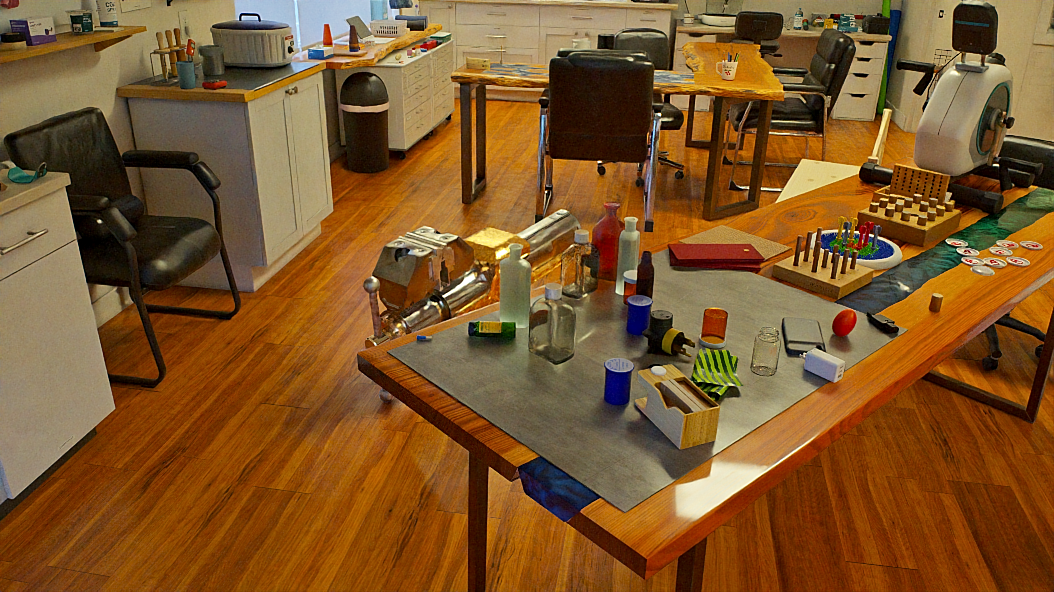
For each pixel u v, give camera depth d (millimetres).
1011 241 2332
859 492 2487
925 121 2639
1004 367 3203
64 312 2379
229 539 2256
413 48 6066
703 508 1252
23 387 2239
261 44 3765
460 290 2990
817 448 1441
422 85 5856
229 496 2424
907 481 2538
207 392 2946
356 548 2236
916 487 2511
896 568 2192
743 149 6181
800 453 1396
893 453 2672
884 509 2415
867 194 2710
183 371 3077
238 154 3455
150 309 3523
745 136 6554
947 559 2224
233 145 3441
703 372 1603
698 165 5756
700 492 1287
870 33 6898
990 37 2499
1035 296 3826
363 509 2384
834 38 4925
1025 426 2824
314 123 4033
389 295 2803
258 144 3474
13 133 2723
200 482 2480
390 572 2156
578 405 1506
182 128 3449
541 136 4435
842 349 1717
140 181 3602
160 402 2880
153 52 3384
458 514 2372
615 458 1360
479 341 1725
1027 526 2348
